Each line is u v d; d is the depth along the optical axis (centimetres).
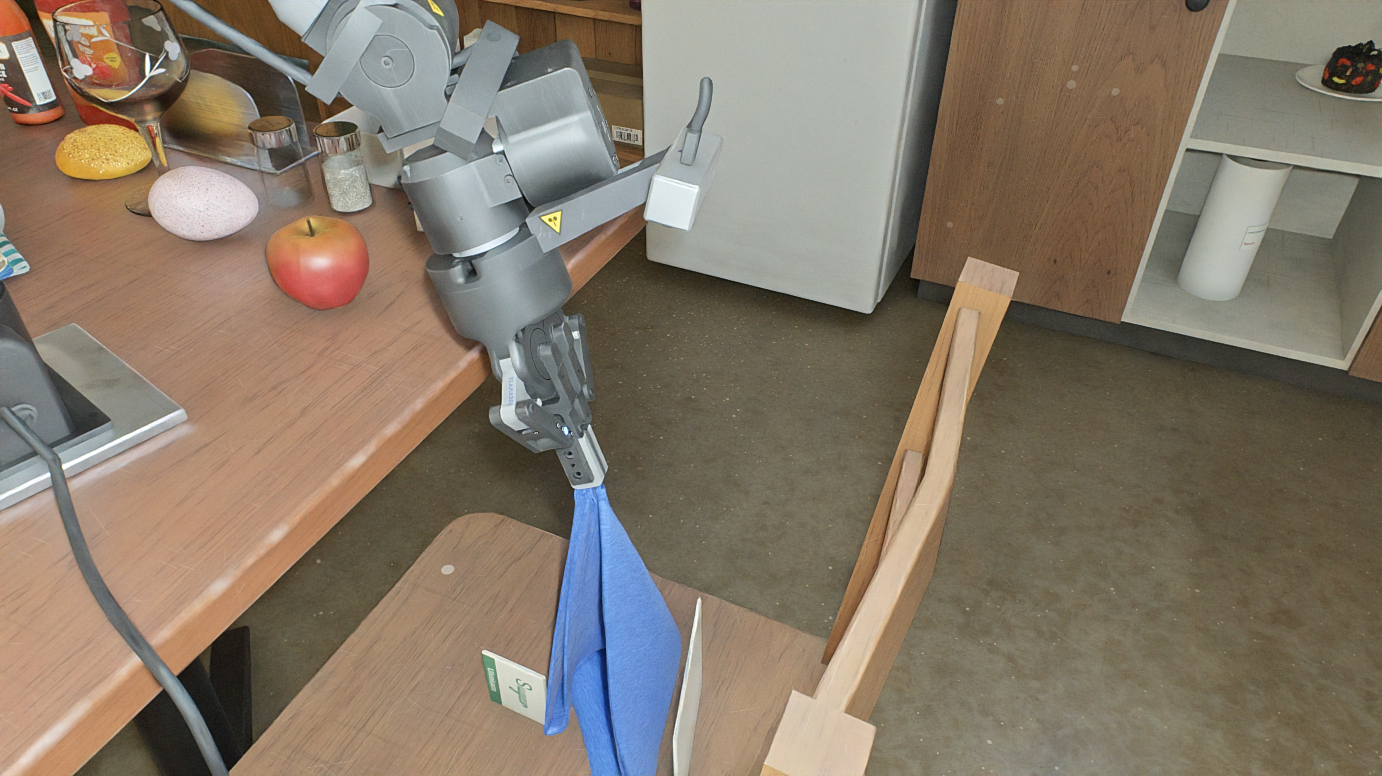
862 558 75.6
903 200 202.7
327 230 70.1
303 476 58.8
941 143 188.4
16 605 51.0
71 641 49.2
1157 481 170.5
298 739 78.5
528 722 79.7
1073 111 175.2
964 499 166.4
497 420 55.8
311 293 69.8
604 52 269.4
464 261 55.9
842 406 186.5
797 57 180.8
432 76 48.5
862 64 176.4
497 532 96.7
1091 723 132.2
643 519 161.9
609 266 228.0
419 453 174.6
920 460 67.0
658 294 218.3
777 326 208.4
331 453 60.5
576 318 64.7
